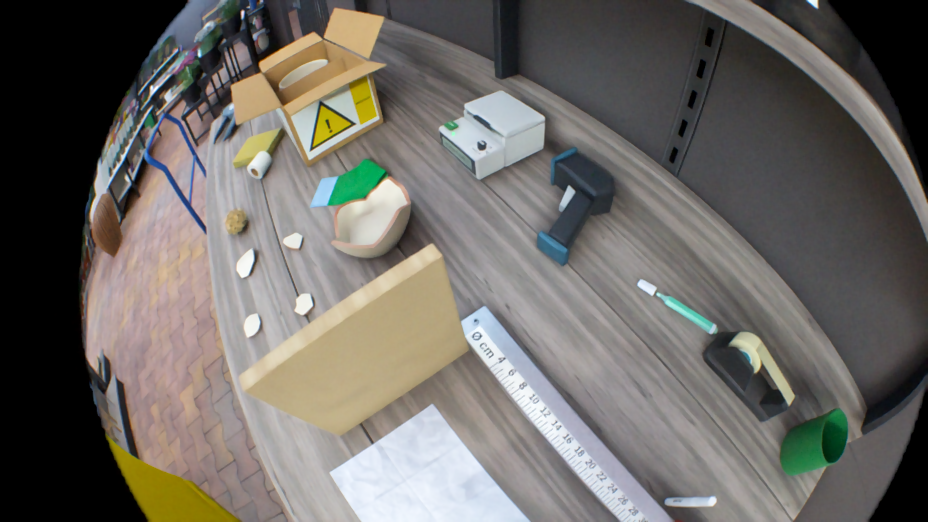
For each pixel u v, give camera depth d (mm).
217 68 1909
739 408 412
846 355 325
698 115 386
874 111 75
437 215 575
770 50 234
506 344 445
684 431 404
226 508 953
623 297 500
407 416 422
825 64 94
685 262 529
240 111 492
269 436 395
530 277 517
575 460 375
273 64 658
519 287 509
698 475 372
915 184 59
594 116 552
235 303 499
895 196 165
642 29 363
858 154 202
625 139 528
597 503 366
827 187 271
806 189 302
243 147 693
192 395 1209
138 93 2702
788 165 310
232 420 1179
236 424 1173
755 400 399
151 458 945
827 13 60
